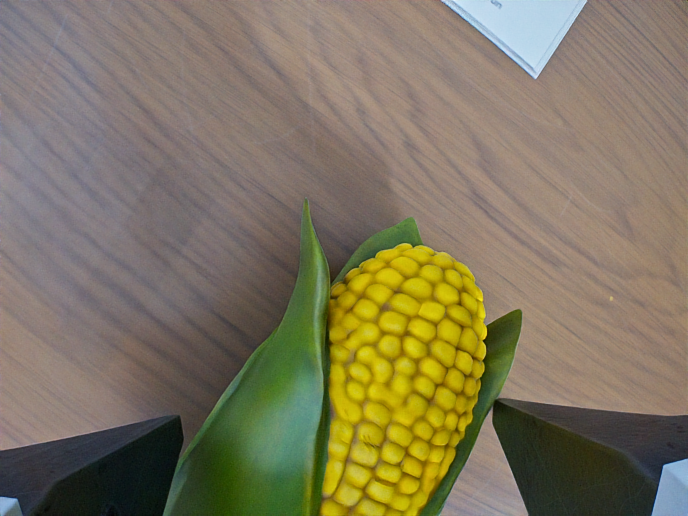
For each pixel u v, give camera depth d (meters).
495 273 0.149
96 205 0.131
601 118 0.156
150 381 0.133
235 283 0.137
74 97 0.130
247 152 0.138
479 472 0.148
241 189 0.138
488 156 0.149
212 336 0.136
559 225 0.153
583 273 0.154
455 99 0.148
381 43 0.144
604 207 0.156
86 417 0.130
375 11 0.144
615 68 0.158
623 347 0.157
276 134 0.139
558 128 0.153
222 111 0.137
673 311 0.161
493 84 0.150
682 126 0.163
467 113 0.148
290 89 0.140
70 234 0.130
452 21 0.148
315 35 0.141
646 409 0.159
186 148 0.135
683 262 0.162
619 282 0.156
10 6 0.126
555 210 0.153
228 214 0.137
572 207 0.154
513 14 0.148
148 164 0.134
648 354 0.159
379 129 0.144
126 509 0.069
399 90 0.145
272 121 0.139
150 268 0.134
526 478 0.084
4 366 0.126
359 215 0.143
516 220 0.150
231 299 0.137
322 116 0.141
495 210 0.149
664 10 0.163
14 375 0.126
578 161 0.154
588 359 0.154
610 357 0.156
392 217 0.144
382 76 0.144
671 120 0.162
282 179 0.139
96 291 0.131
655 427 0.061
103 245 0.131
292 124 0.140
